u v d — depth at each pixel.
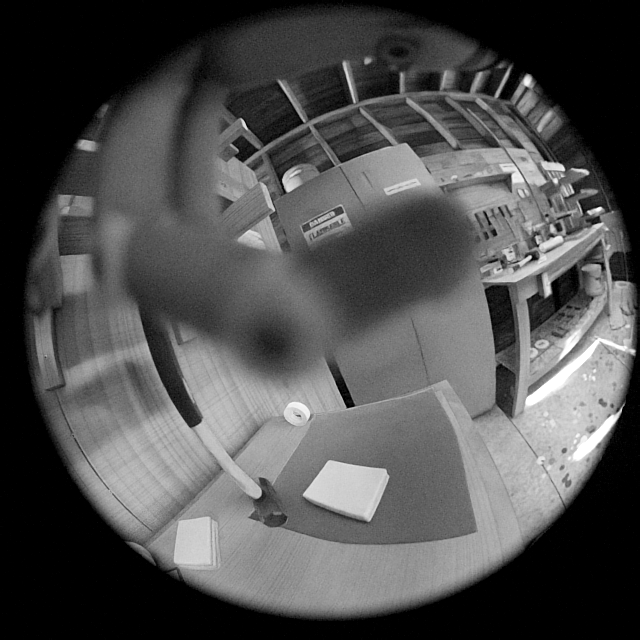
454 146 0.857
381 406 0.287
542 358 0.506
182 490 0.114
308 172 0.913
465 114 0.647
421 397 0.256
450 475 0.097
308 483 0.159
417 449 0.158
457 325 0.725
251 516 0.099
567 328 0.411
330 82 0.715
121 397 0.113
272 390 0.482
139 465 0.077
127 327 0.164
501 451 0.405
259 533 0.074
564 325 0.452
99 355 0.096
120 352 0.139
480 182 0.810
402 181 0.690
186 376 0.258
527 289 0.435
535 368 0.506
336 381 1.521
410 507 0.083
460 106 0.602
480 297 0.670
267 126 1.140
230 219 0.230
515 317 0.514
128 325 0.167
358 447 0.206
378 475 0.128
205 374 0.304
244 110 0.799
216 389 0.314
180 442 0.177
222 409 0.303
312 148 1.256
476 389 0.720
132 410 0.123
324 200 0.812
